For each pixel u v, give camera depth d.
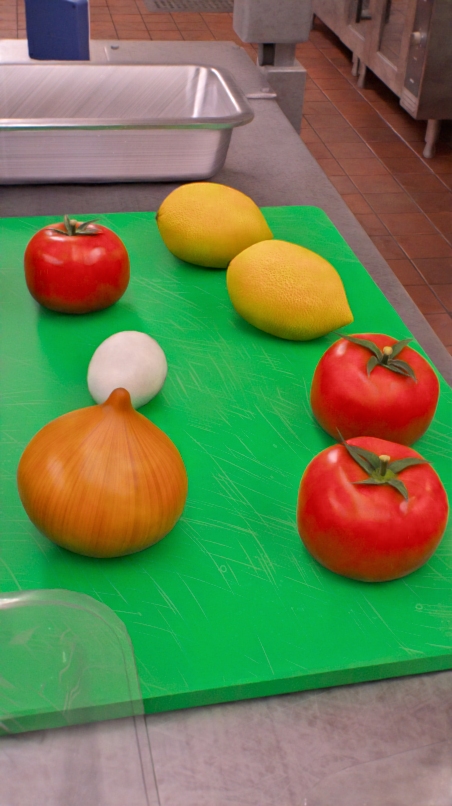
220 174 0.853
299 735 0.378
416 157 3.461
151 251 0.692
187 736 0.375
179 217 0.642
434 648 0.401
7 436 0.504
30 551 0.436
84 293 0.587
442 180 3.286
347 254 0.705
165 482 0.415
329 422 0.496
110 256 0.590
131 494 0.404
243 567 0.434
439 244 2.862
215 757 0.368
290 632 0.404
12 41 1.170
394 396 0.480
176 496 0.422
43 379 0.550
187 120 0.773
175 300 0.634
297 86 1.102
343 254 0.704
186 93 0.912
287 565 0.437
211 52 1.159
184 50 1.160
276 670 0.387
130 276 0.659
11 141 0.768
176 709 0.385
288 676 0.387
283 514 0.465
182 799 0.353
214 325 0.610
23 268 0.660
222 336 0.600
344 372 0.489
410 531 0.404
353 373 0.487
